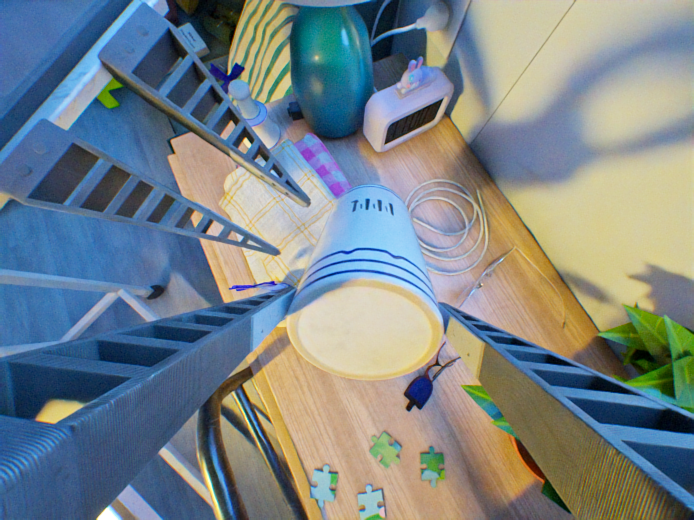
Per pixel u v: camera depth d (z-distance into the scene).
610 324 0.315
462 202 0.368
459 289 0.338
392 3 0.376
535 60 0.258
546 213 0.326
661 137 0.201
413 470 0.287
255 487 0.906
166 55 0.117
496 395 0.067
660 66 0.185
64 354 0.050
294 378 0.307
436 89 0.318
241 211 0.333
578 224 0.294
